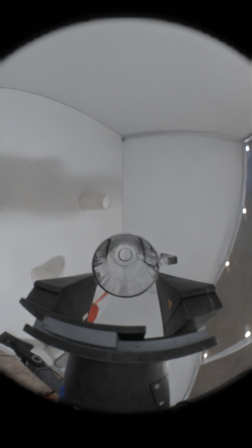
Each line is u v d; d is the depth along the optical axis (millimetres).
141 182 742
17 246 242
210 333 971
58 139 314
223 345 496
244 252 1070
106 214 670
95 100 291
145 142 656
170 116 395
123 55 92
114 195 724
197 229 660
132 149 704
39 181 293
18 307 204
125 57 99
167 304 77
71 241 450
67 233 427
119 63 121
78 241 487
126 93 261
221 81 96
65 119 308
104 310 748
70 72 126
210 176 549
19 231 249
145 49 68
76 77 153
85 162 460
